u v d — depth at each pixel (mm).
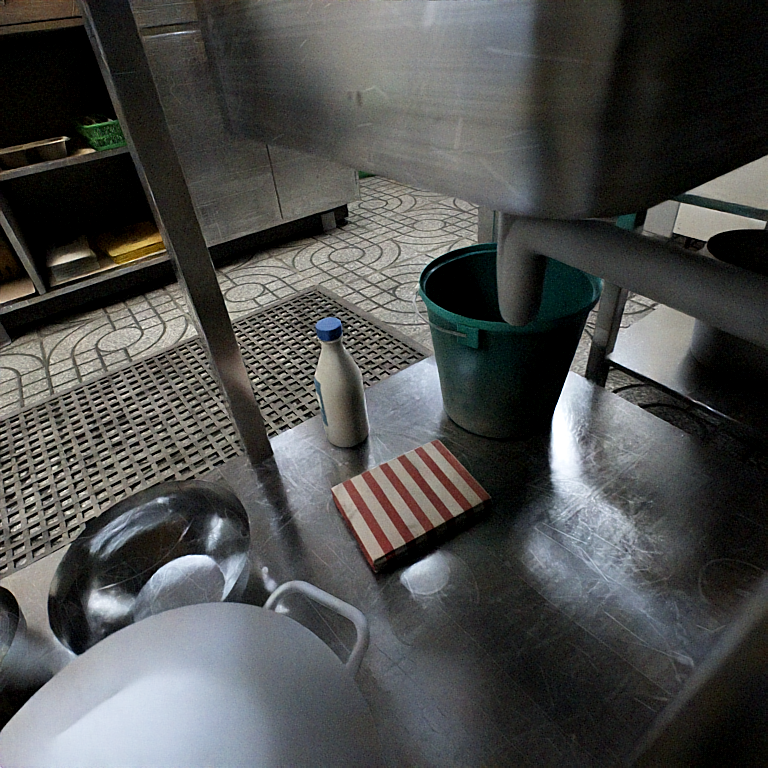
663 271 271
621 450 671
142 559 575
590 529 576
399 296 1445
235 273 1686
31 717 285
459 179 210
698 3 148
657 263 273
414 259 1650
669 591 507
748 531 554
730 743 121
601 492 617
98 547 547
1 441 1059
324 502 643
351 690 287
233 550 570
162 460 968
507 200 194
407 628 502
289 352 1238
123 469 955
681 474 629
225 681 286
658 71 155
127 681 291
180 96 1372
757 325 240
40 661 502
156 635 320
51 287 1441
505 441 704
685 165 189
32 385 1232
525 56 161
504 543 571
